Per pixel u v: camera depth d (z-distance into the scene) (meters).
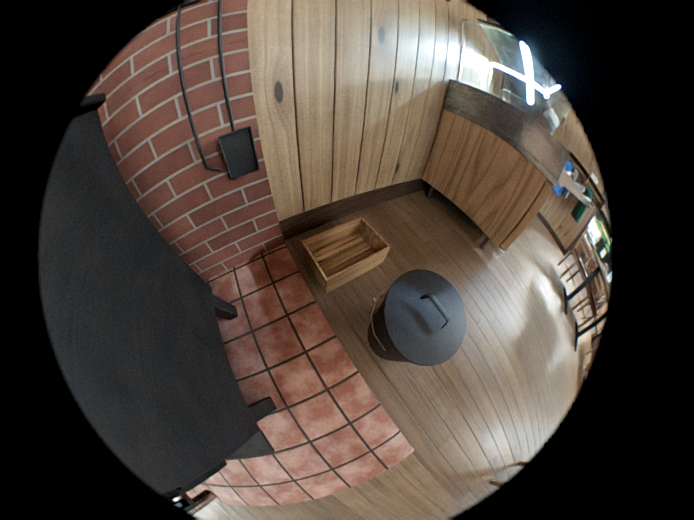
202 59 0.115
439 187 0.882
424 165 0.907
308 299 0.619
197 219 0.446
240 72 0.201
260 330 0.543
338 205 0.807
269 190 0.533
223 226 0.529
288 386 0.433
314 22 0.137
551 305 0.430
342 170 0.662
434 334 0.289
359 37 0.206
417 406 0.368
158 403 0.076
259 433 0.229
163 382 0.110
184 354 0.195
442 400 0.361
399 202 0.995
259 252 0.726
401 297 0.349
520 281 0.620
